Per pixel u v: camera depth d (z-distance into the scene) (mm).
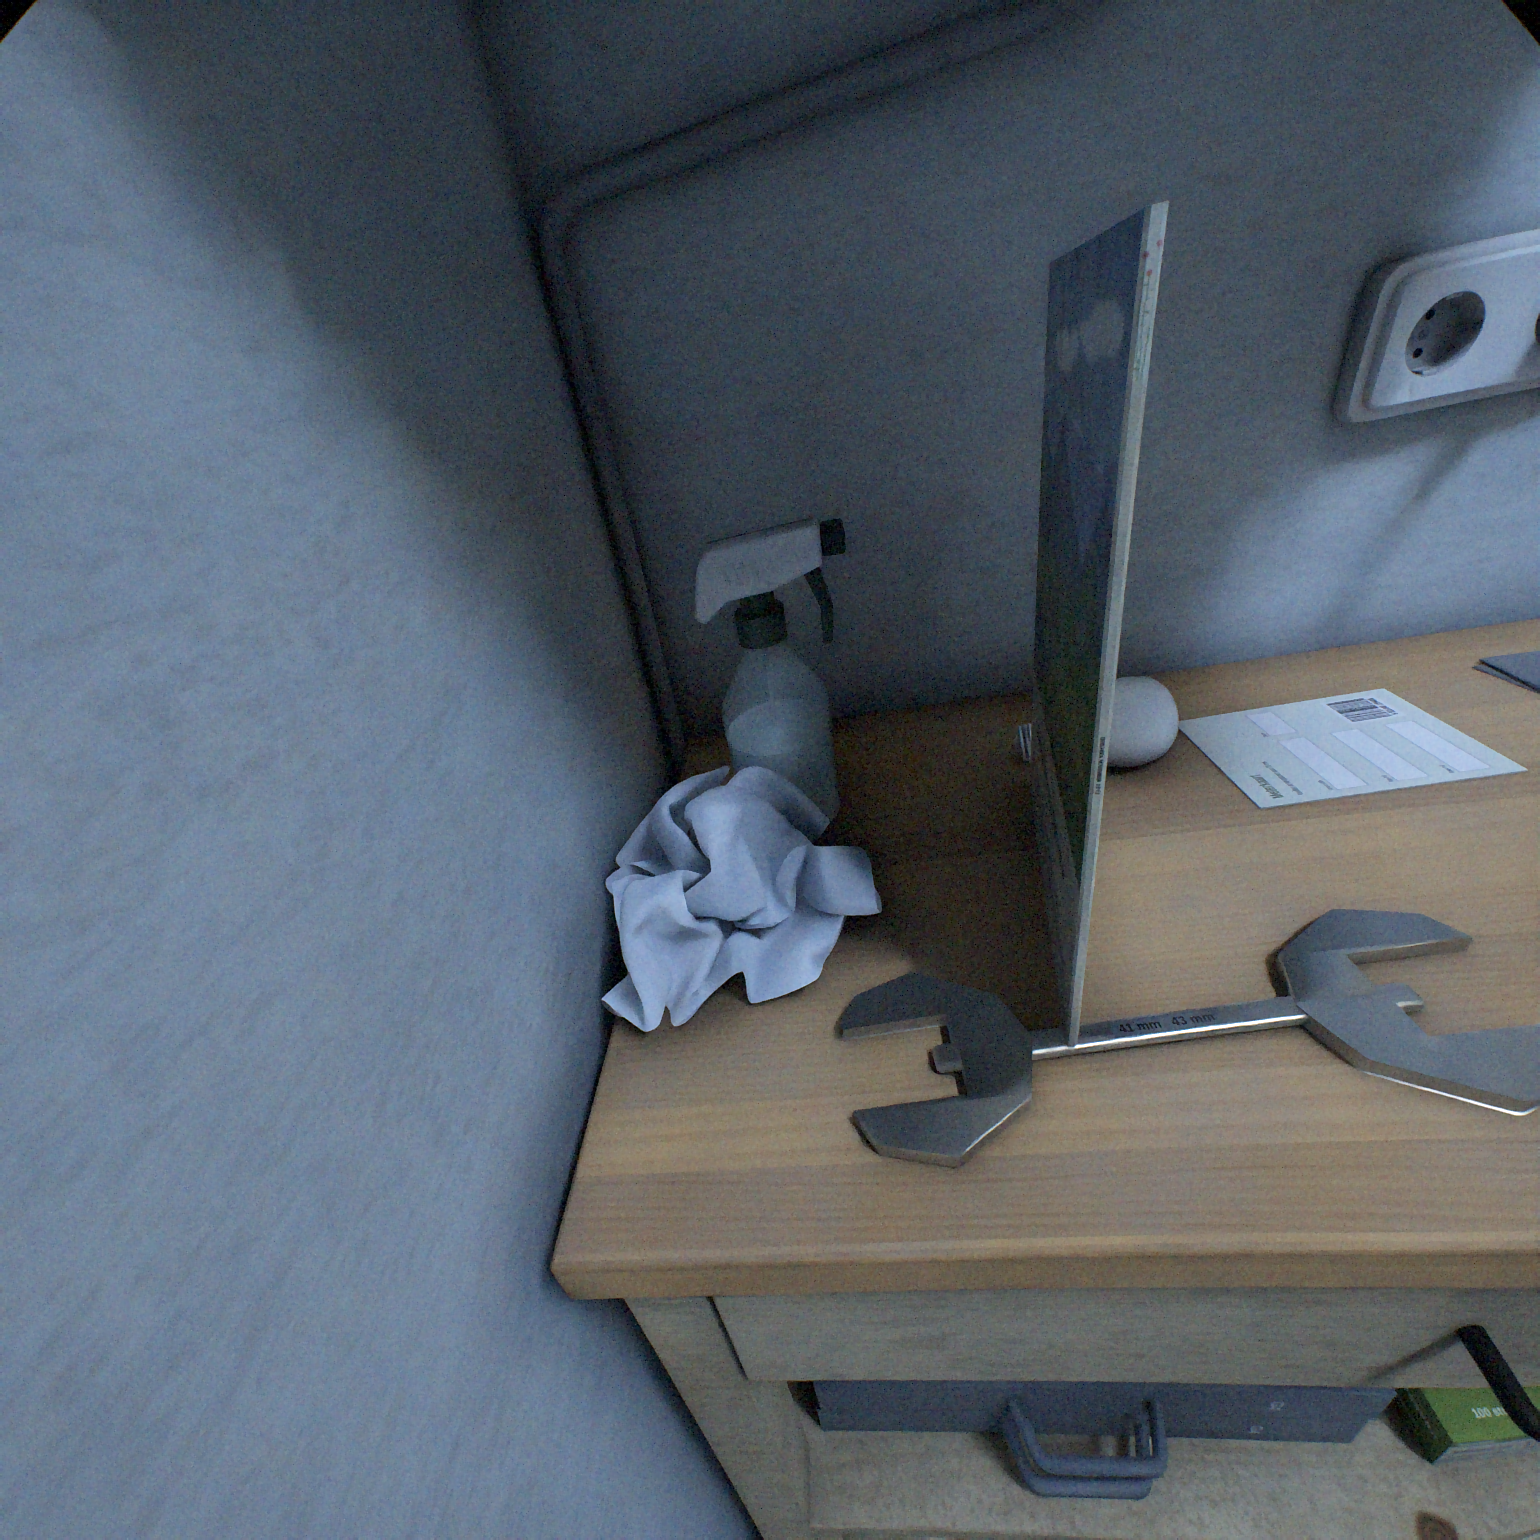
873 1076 316
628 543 507
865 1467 533
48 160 153
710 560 391
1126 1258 245
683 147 387
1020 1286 260
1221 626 540
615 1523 354
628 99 394
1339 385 451
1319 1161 256
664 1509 421
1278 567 515
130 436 164
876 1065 320
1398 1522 469
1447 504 488
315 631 213
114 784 151
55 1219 134
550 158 410
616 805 467
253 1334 171
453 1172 252
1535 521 491
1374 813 391
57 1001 137
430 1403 229
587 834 411
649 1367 419
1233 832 399
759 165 406
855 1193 275
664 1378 442
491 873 300
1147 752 439
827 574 534
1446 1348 291
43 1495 127
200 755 171
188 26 193
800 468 494
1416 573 513
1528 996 293
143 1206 149
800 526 383
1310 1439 503
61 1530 129
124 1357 143
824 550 389
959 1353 324
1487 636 515
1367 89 380
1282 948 331
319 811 207
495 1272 272
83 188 160
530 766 347
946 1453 531
